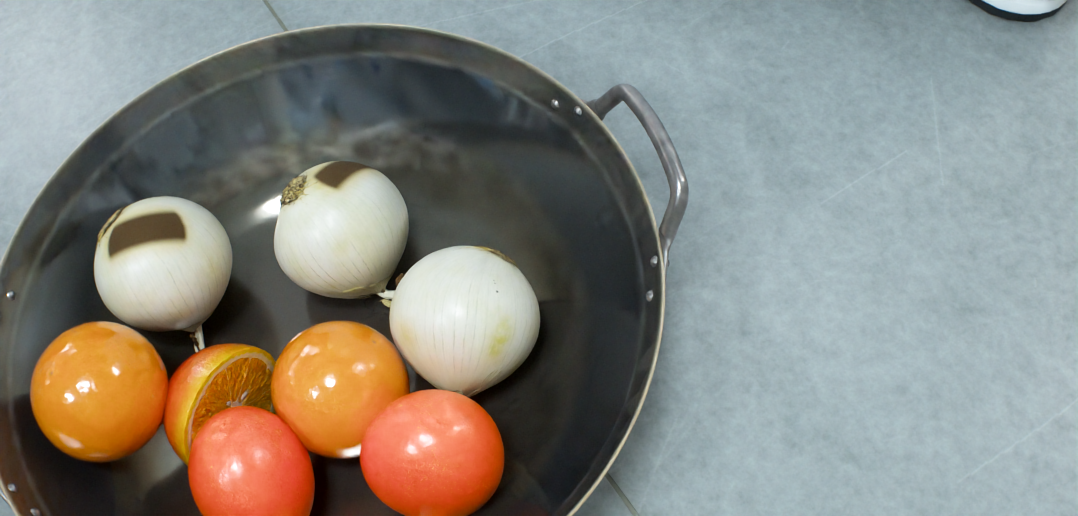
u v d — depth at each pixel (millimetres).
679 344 650
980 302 647
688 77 759
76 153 651
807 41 769
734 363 641
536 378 635
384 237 632
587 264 637
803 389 628
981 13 773
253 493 541
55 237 642
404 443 536
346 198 623
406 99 701
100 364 550
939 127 720
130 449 569
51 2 866
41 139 783
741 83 753
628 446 619
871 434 609
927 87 739
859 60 757
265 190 716
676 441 618
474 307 580
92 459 563
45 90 811
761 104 742
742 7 792
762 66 760
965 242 671
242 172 711
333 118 711
